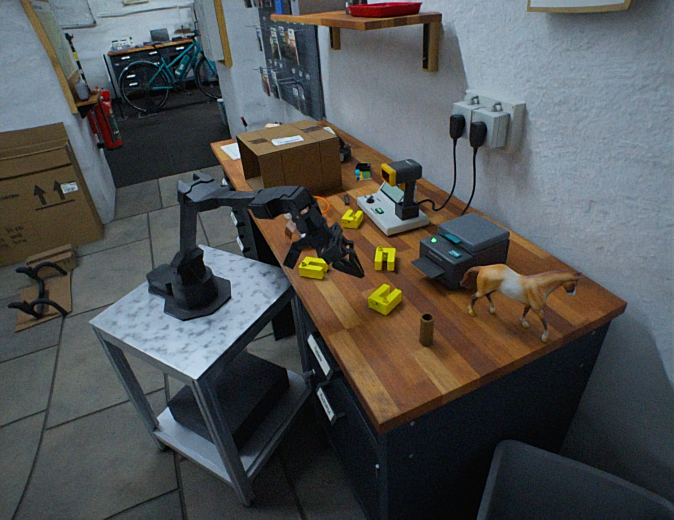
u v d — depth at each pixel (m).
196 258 1.241
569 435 1.215
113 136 3.564
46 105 2.792
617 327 0.967
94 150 3.392
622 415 1.016
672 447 0.930
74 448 1.636
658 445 0.956
